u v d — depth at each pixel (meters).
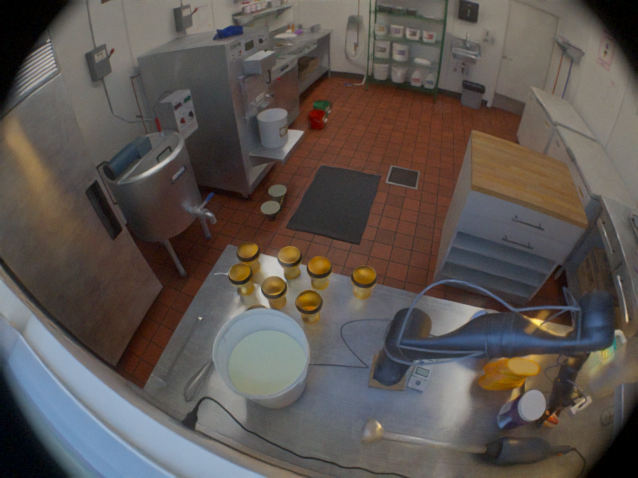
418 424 0.790
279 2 3.440
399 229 2.549
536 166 1.630
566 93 3.143
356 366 0.913
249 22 3.302
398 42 4.019
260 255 1.224
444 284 2.187
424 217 2.641
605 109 2.133
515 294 1.942
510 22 3.233
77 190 1.165
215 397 0.848
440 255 2.191
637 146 1.597
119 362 1.734
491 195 1.473
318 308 0.956
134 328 1.768
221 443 0.691
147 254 2.386
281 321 0.817
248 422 0.801
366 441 0.710
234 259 1.211
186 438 0.357
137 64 2.014
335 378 0.903
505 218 1.543
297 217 2.638
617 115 1.895
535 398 0.662
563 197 1.439
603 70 2.024
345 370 0.920
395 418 0.809
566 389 0.624
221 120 2.169
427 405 0.829
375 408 0.834
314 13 4.147
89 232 1.302
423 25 3.797
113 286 1.542
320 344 0.981
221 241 2.478
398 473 0.689
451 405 0.821
